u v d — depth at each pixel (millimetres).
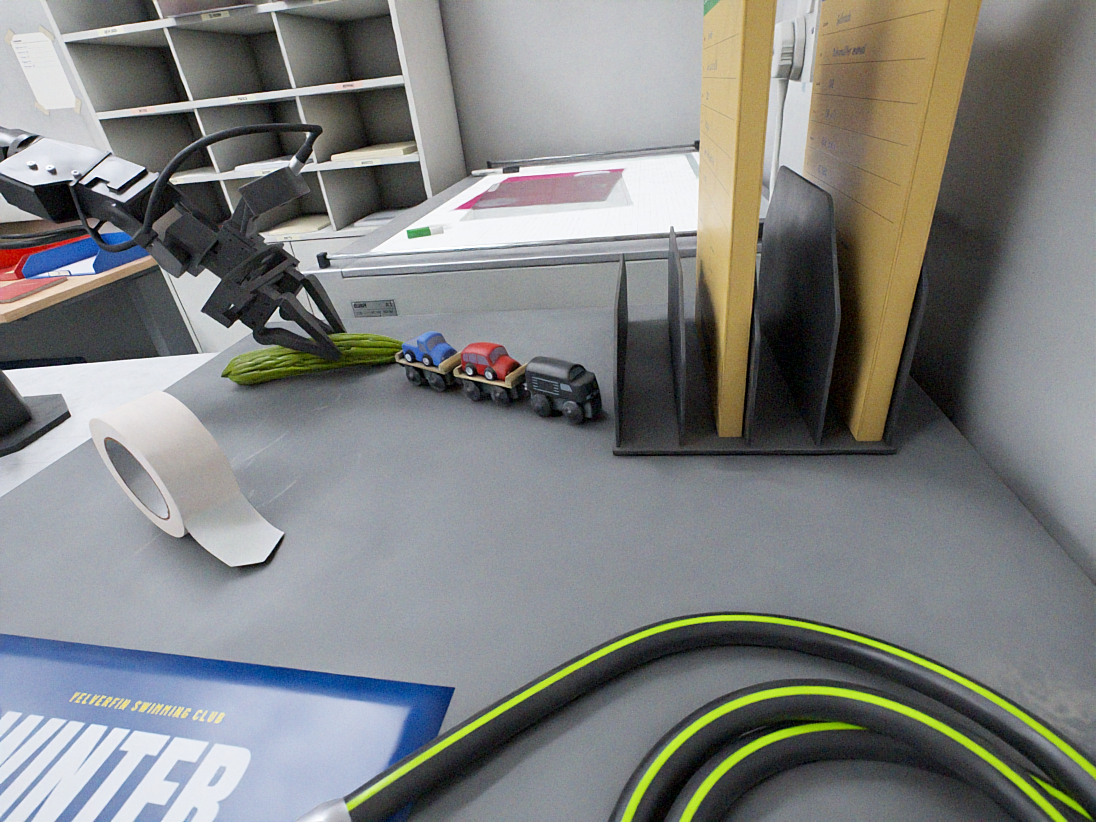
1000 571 293
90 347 2255
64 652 306
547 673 252
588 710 250
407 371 543
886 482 362
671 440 416
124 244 492
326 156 1576
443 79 1630
